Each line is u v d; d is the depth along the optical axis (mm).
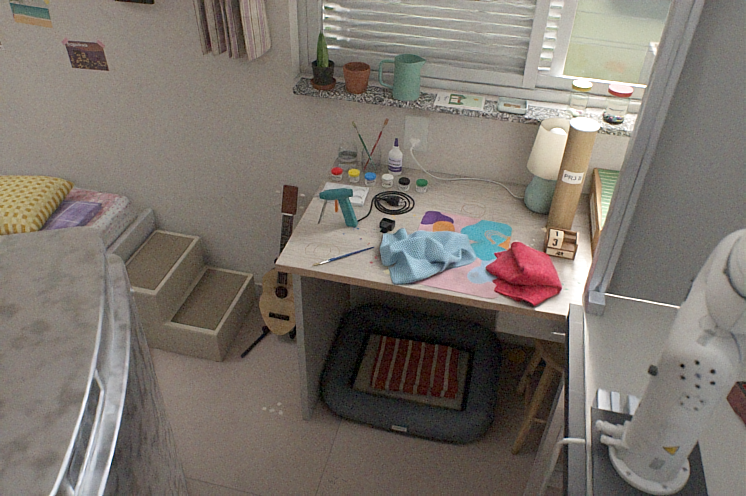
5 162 2553
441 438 2068
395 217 1868
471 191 1994
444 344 2388
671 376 851
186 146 2283
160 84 2149
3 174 2598
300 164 2211
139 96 2200
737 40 1035
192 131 2236
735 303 752
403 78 1869
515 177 2040
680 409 869
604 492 969
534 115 1856
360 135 2012
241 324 2503
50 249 1339
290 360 2379
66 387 1046
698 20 1032
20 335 1137
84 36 2106
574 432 1116
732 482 1038
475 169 2057
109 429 1090
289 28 1917
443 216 1876
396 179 2040
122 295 1364
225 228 2481
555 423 1626
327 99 2032
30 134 2428
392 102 1919
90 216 2261
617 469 995
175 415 2164
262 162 2245
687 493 971
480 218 1875
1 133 2462
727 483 1037
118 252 2311
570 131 1640
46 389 1041
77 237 1375
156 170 2386
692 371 817
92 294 1230
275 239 2452
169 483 1499
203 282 2490
